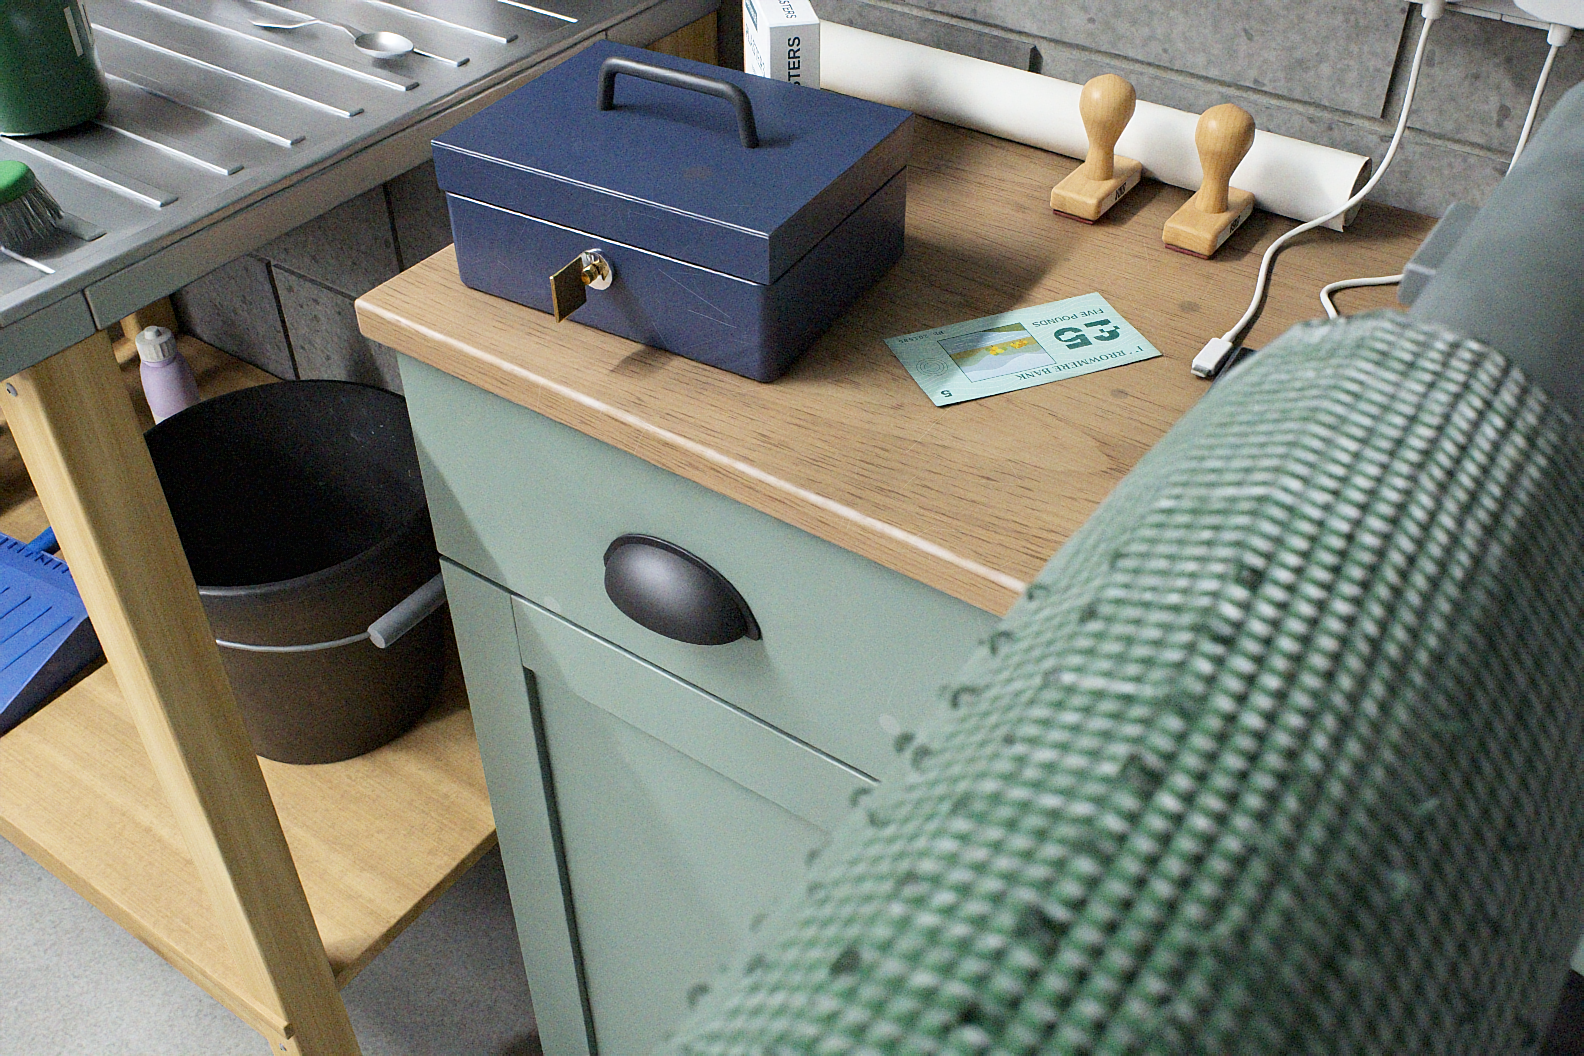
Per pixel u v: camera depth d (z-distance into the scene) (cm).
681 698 85.3
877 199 78.0
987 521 66.3
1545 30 79.3
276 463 136.6
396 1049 141.8
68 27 85.5
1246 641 10.8
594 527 81.1
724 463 70.0
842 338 77.7
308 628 117.7
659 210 71.3
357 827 125.7
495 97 93.7
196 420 130.9
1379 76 85.6
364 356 164.4
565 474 80.0
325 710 125.5
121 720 135.1
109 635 88.3
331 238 155.9
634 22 102.0
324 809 127.2
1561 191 18.7
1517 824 11.1
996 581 63.7
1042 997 8.7
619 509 78.8
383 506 138.8
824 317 76.9
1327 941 9.5
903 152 79.0
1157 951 9.0
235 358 179.9
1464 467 12.4
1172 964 8.9
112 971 148.5
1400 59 85.1
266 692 122.8
